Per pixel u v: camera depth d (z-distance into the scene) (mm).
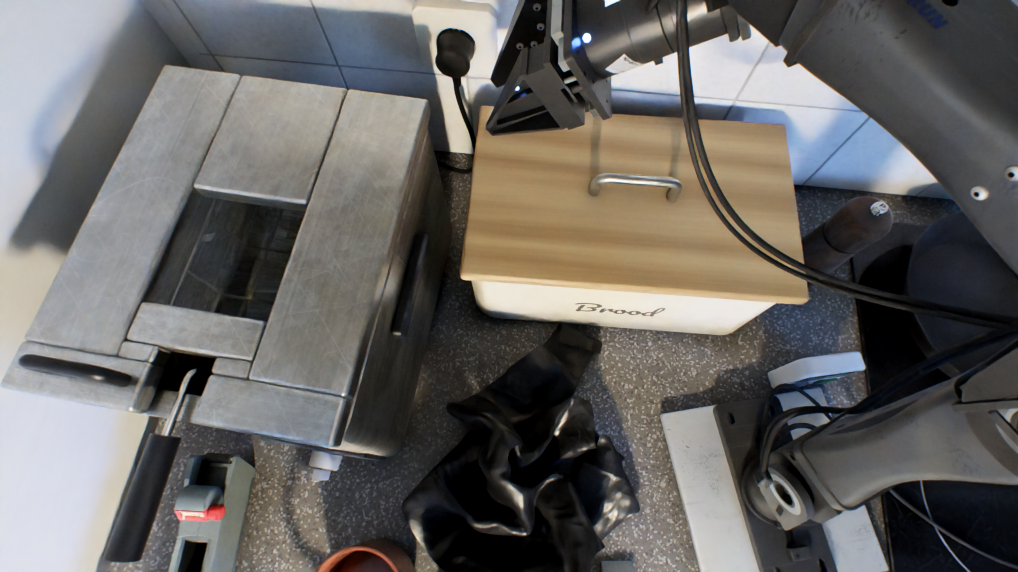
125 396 365
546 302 563
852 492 377
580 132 559
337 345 377
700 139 385
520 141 556
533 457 511
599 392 607
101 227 413
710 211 524
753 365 617
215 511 495
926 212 688
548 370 585
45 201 463
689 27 337
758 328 633
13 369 372
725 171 540
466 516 510
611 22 349
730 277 498
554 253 508
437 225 569
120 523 342
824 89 541
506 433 501
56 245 478
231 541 534
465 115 597
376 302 398
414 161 441
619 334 632
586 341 616
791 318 637
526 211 525
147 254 404
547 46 355
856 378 610
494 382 603
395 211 416
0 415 443
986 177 204
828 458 387
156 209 418
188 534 509
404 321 450
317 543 553
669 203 527
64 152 476
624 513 549
